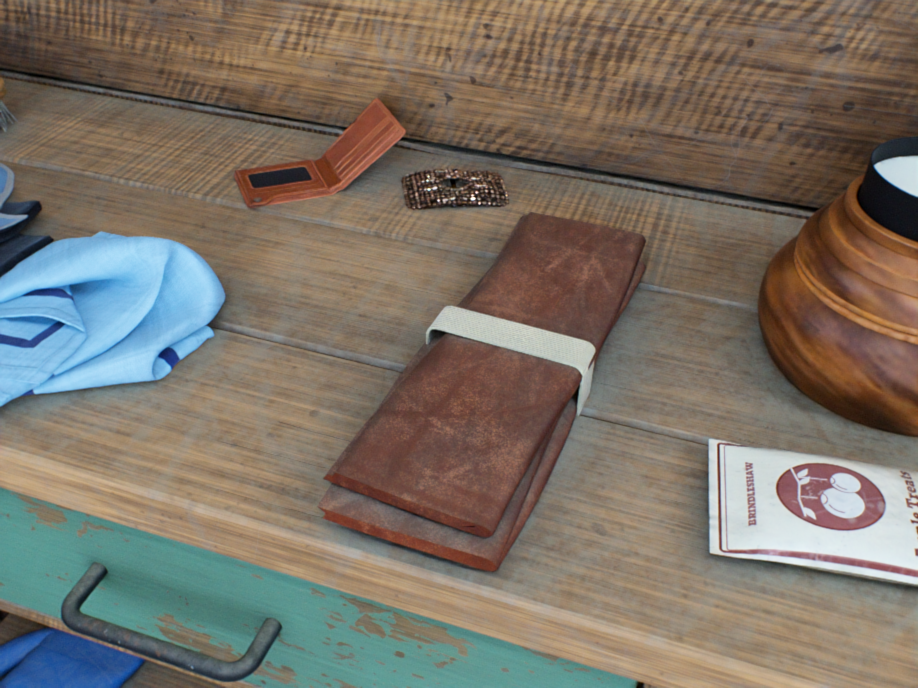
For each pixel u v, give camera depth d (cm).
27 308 54.6
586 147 71.6
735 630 40.1
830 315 49.3
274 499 45.5
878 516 42.3
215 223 65.9
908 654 39.4
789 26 62.1
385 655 49.9
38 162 72.6
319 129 78.6
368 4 70.9
